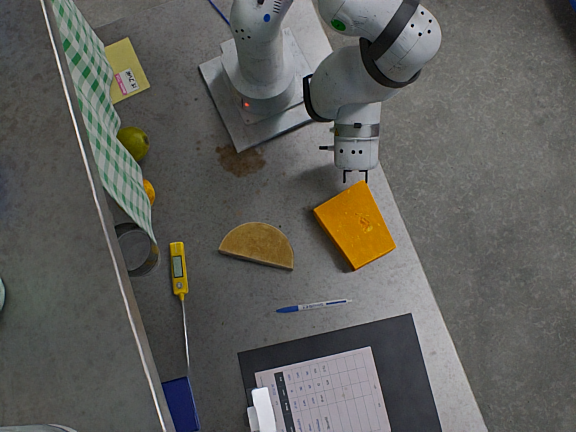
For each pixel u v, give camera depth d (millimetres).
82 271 421
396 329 1001
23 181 437
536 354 1807
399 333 1000
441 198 1924
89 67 704
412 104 1998
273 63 945
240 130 1079
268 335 1010
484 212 1909
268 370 994
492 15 2061
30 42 462
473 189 1927
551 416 1766
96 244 425
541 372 1795
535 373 1795
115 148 733
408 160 1956
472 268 1872
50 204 433
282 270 1033
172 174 1077
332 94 829
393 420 970
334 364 992
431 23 690
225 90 1097
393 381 983
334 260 1033
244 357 1000
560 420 1762
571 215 1897
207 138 1090
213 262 1040
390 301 1015
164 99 1110
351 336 1001
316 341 1002
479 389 1792
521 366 1801
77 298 417
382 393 980
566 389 1781
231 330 1014
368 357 992
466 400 975
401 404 975
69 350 409
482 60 2025
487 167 1941
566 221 1893
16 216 432
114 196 648
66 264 422
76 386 404
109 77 877
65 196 433
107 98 777
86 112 645
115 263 422
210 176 1074
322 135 1083
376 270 1027
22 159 441
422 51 694
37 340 411
